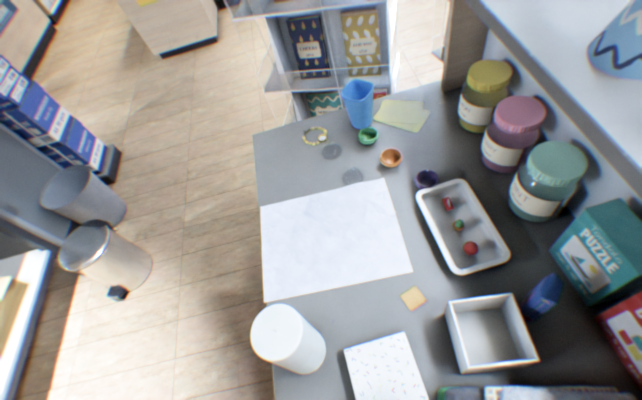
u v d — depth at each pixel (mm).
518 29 477
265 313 458
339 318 584
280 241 690
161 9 2542
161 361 1478
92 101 2757
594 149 507
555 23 468
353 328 570
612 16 452
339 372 538
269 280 649
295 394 535
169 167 2139
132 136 2392
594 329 499
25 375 1575
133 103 2617
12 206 1625
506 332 517
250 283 1591
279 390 542
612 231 434
